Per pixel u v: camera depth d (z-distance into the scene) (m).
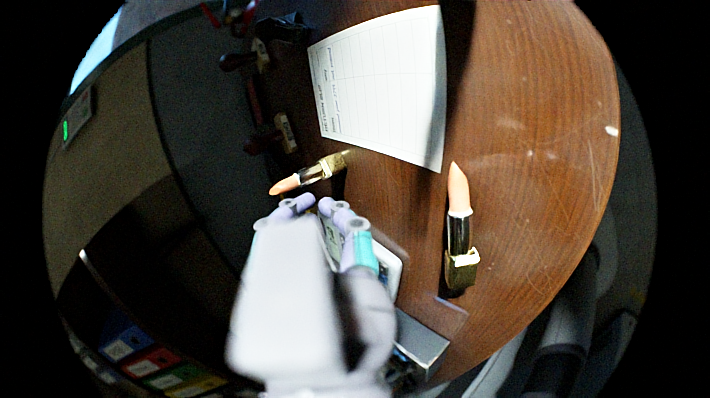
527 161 0.060
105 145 0.173
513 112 0.055
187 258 0.453
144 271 0.261
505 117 0.059
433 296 0.170
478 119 0.071
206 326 0.451
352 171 0.186
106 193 0.213
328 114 0.168
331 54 0.120
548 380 0.091
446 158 0.099
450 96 0.077
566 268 0.052
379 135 0.132
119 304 0.139
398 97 0.102
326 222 0.263
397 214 0.161
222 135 0.426
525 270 0.078
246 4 0.263
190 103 0.331
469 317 0.136
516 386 0.241
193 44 0.248
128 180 0.268
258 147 0.229
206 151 0.412
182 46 0.228
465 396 0.302
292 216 0.105
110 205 0.232
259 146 0.230
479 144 0.078
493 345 0.118
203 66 0.305
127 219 0.267
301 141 0.250
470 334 0.142
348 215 0.107
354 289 0.056
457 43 0.055
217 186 0.465
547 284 0.065
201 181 0.429
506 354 0.356
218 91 0.368
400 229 0.167
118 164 0.229
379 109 0.119
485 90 0.060
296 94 0.198
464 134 0.082
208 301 0.530
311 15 0.105
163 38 0.165
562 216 0.051
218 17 0.242
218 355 0.395
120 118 0.187
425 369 0.156
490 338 0.119
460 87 0.069
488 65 0.051
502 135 0.065
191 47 0.249
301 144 0.255
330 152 0.202
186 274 0.459
